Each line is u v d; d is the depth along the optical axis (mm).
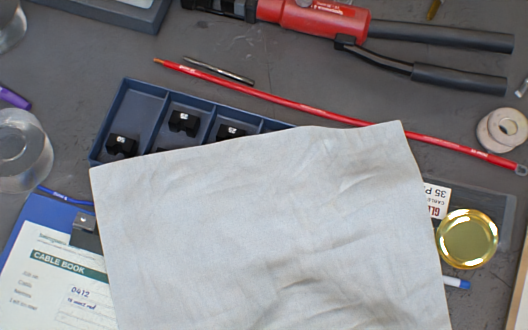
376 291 963
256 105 1088
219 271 989
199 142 1037
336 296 943
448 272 996
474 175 1046
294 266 975
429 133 1070
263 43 1126
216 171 1017
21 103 1075
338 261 979
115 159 1054
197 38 1130
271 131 1068
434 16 1134
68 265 997
